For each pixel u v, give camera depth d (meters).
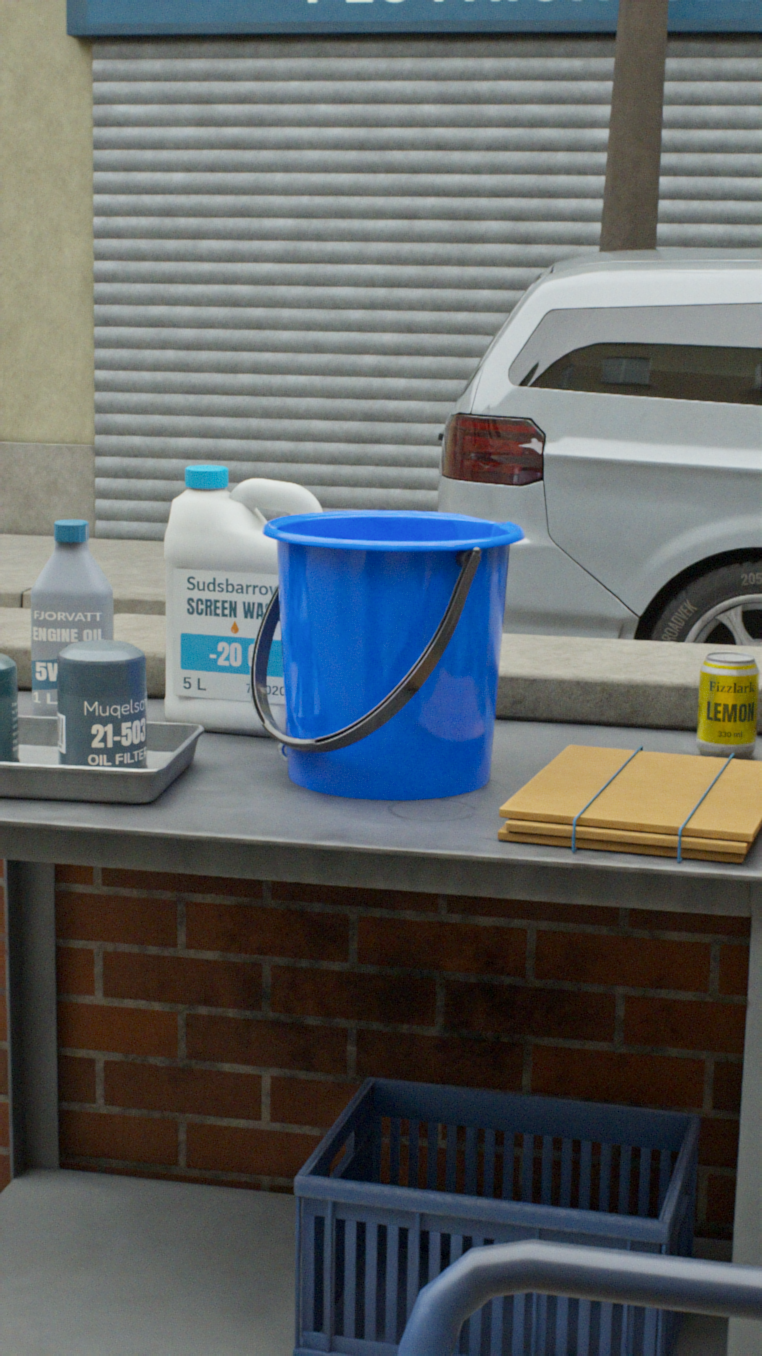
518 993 2.592
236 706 2.395
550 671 2.501
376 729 2.071
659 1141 2.409
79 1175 2.723
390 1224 2.208
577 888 1.952
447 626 2.043
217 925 2.658
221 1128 2.709
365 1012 2.637
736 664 2.293
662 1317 2.139
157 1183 2.704
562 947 2.569
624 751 2.221
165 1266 2.478
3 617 2.814
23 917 2.685
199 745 2.351
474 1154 2.472
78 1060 2.734
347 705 2.107
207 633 2.390
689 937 2.533
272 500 2.380
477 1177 2.648
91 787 2.083
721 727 2.302
